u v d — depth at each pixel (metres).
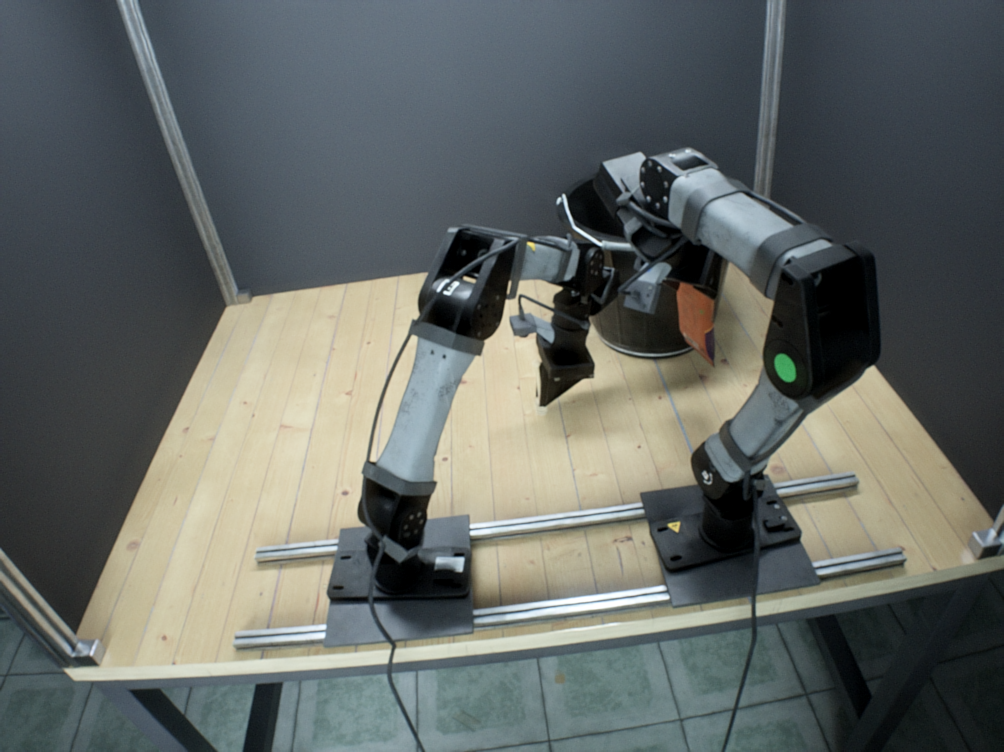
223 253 1.517
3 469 0.784
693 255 0.832
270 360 1.368
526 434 1.104
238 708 1.577
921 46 0.864
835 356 0.557
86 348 1.000
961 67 0.790
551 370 1.030
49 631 0.779
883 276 1.066
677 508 0.911
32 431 0.850
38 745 1.515
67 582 0.873
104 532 0.980
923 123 0.894
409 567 0.831
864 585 0.805
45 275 0.917
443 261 0.807
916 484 0.915
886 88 0.969
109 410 1.042
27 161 0.894
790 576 0.800
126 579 0.944
